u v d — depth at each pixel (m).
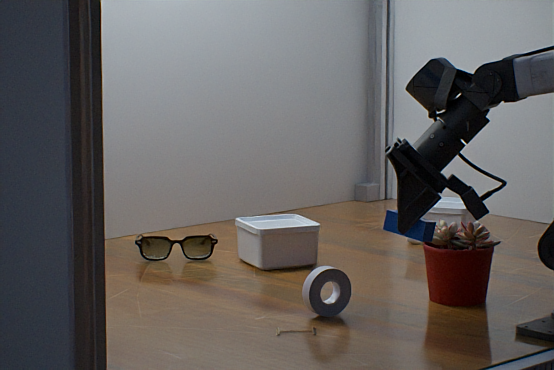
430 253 2.175
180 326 2.049
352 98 3.096
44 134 1.388
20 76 1.409
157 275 2.380
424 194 2.067
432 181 2.090
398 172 2.053
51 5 1.358
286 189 2.992
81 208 1.387
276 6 2.916
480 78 2.028
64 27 1.350
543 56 2.004
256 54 2.893
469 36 2.956
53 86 1.369
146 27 2.697
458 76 2.070
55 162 1.380
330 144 3.066
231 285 2.308
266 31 2.905
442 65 2.072
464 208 2.603
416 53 3.066
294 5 2.949
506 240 2.686
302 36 2.974
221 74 2.836
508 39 2.885
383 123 3.113
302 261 2.439
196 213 2.832
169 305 2.173
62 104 1.361
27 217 1.425
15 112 1.421
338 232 2.762
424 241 2.077
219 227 2.810
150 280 2.343
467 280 2.162
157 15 2.711
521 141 2.887
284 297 2.227
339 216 2.935
